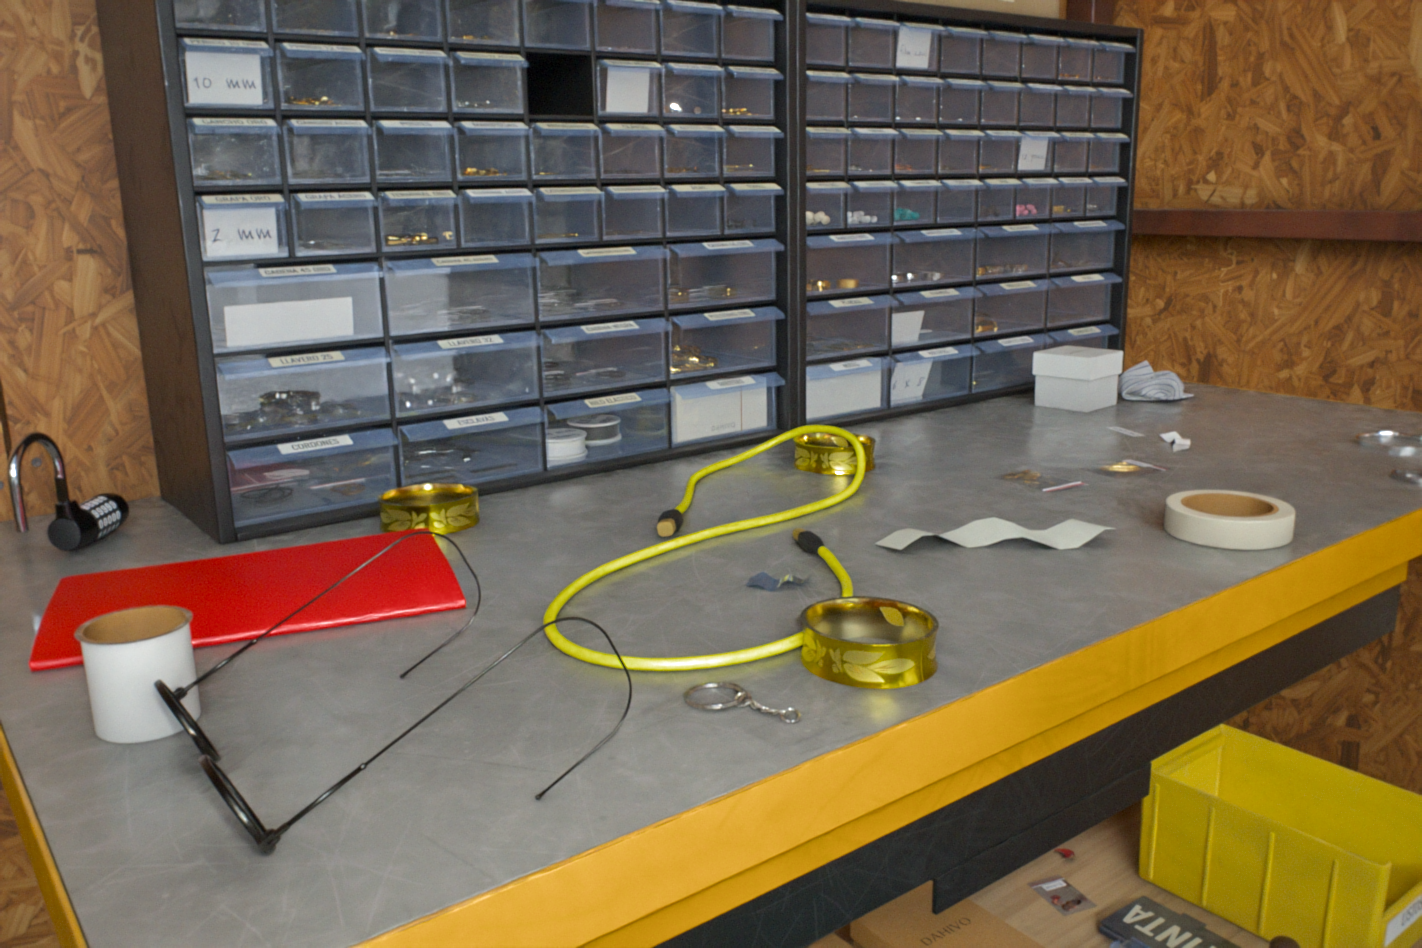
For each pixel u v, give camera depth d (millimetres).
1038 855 608
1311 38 1242
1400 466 902
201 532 789
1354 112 1220
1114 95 1284
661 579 677
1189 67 1355
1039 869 1212
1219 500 766
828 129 1018
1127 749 644
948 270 1201
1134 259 1453
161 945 354
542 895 390
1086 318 1336
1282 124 1281
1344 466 905
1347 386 1272
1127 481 873
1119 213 1302
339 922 364
